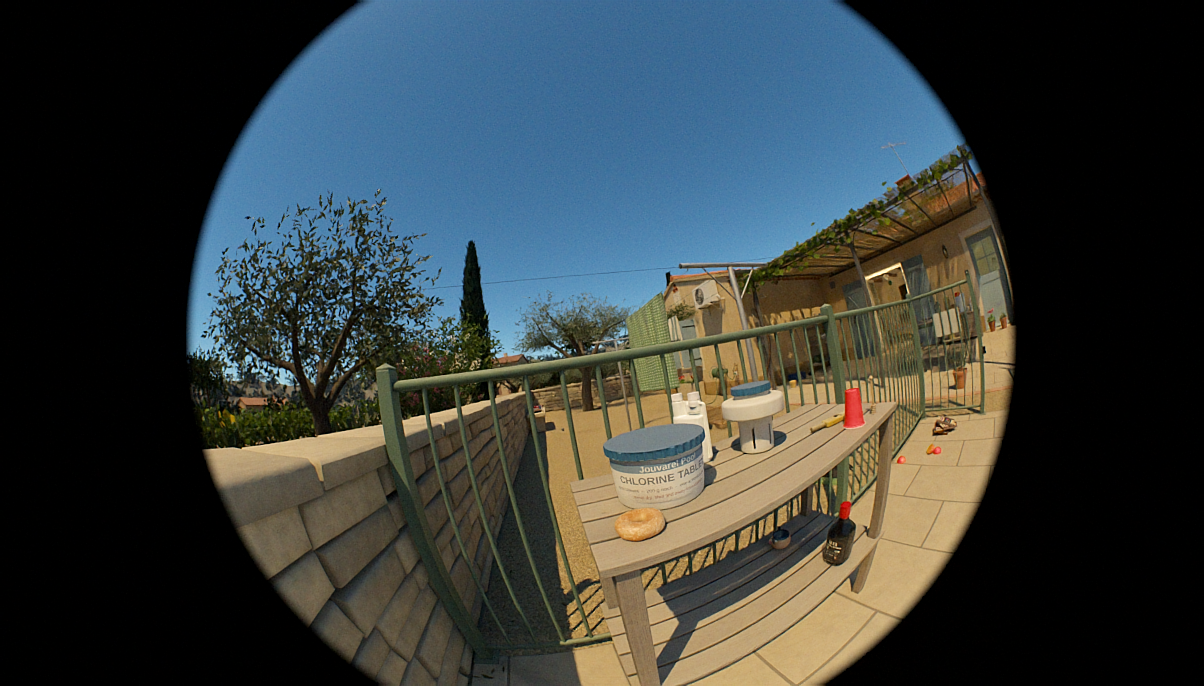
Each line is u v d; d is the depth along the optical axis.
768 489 0.407
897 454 1.109
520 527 0.657
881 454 0.499
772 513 1.274
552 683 0.392
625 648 0.407
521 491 2.519
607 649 0.573
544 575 1.128
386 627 0.249
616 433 4.858
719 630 0.399
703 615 0.479
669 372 2.188
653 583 0.970
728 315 6.210
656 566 1.107
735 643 0.331
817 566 0.482
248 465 0.157
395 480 0.588
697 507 0.427
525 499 2.298
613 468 0.514
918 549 0.335
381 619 0.257
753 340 5.918
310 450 0.390
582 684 0.392
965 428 0.675
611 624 0.515
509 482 0.678
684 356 7.451
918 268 3.442
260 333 2.517
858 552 0.427
